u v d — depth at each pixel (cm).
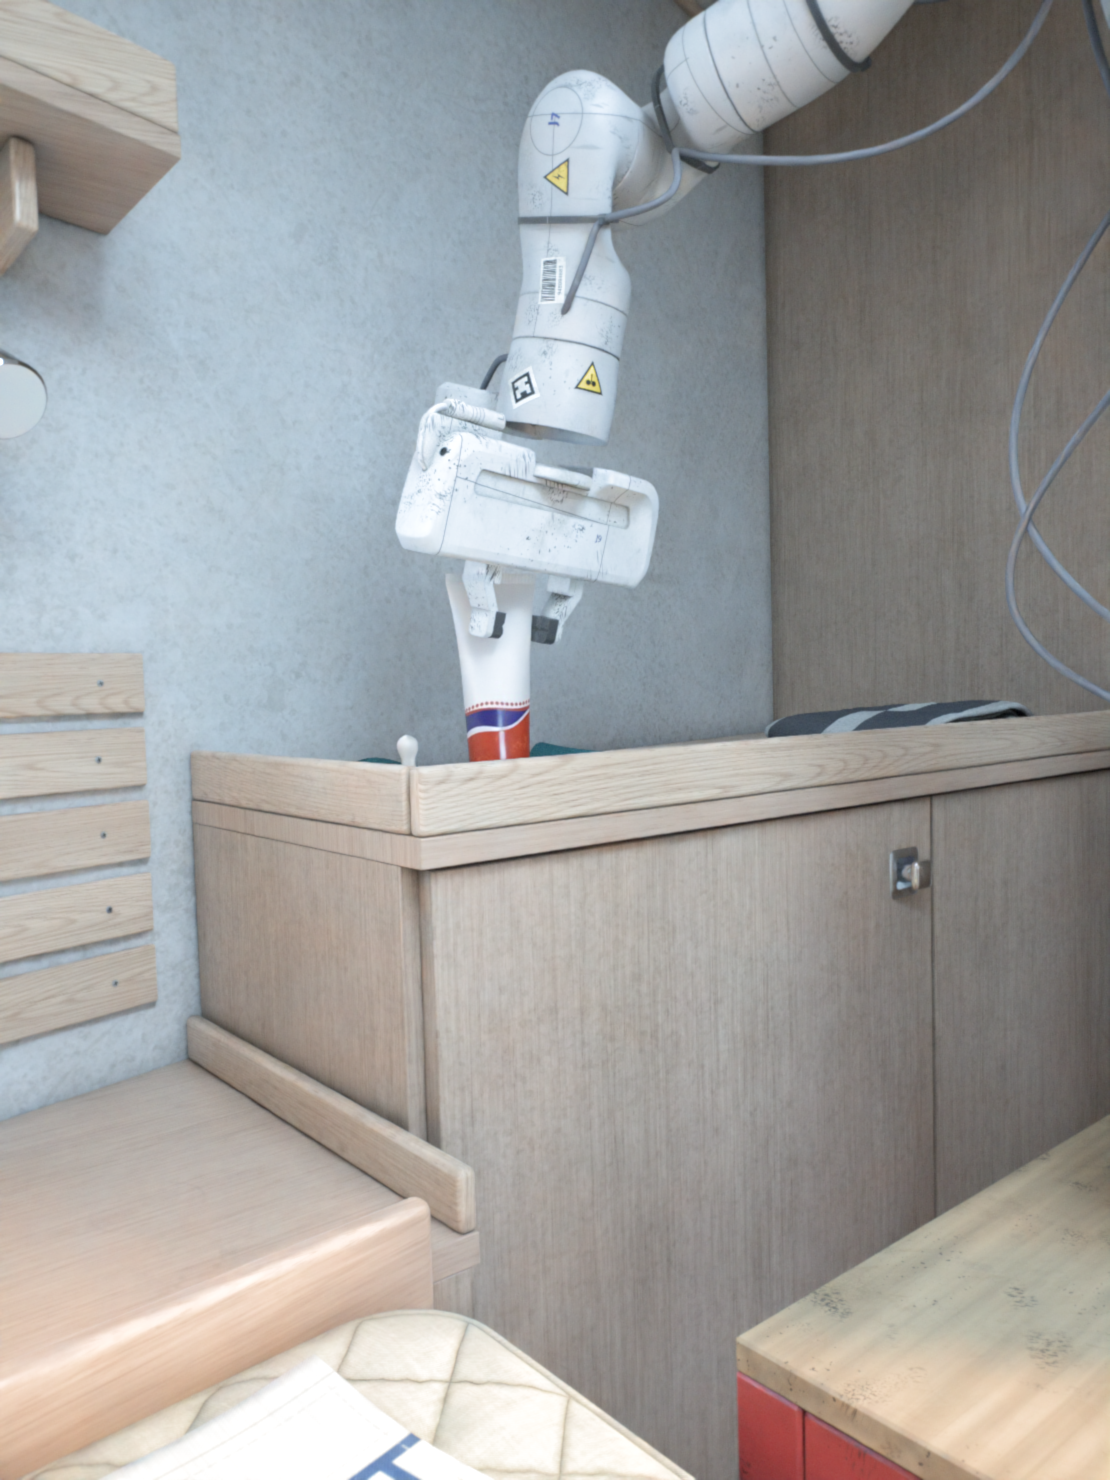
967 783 98.1
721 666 161.9
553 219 66.8
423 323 111.0
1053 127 136.7
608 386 69.8
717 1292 80.5
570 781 69.6
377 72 105.6
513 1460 40.7
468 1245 59.2
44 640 79.8
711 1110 79.6
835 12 58.4
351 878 69.3
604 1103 73.2
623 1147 74.3
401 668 108.9
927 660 154.3
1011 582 61.1
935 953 97.1
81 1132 74.7
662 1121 76.6
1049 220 137.7
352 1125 67.7
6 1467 42.3
